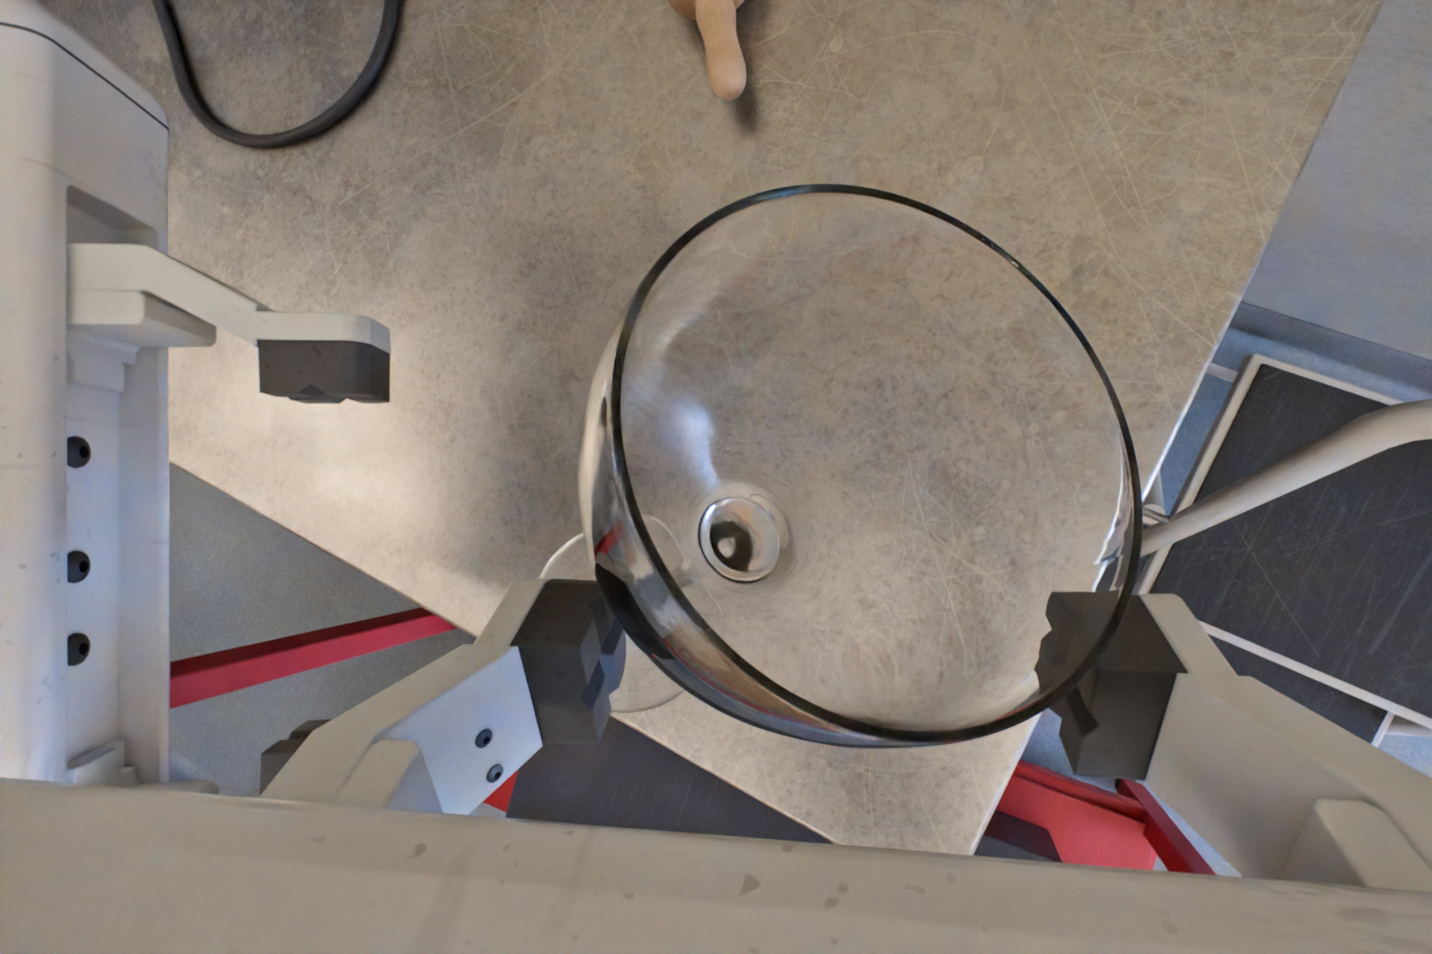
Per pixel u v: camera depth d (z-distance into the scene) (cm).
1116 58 30.4
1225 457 66.9
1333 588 64.3
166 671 14.4
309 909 5.3
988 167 31.6
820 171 33.6
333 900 5.3
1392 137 58.1
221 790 154.2
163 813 6.2
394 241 39.9
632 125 36.3
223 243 43.2
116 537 14.0
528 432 37.2
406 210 39.7
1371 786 6.4
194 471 43.1
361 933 5.1
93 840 6.0
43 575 11.5
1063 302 30.6
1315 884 5.1
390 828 5.9
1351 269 78.9
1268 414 66.1
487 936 5.0
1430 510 62.6
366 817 6.1
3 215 11.3
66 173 12.0
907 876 5.3
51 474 11.6
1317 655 64.4
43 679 11.5
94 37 46.8
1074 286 30.5
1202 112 29.4
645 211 35.9
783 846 5.6
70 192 12.4
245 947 5.1
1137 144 30.0
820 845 5.6
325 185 41.3
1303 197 70.2
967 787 30.8
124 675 14.1
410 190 39.7
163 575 14.3
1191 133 29.5
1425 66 50.6
